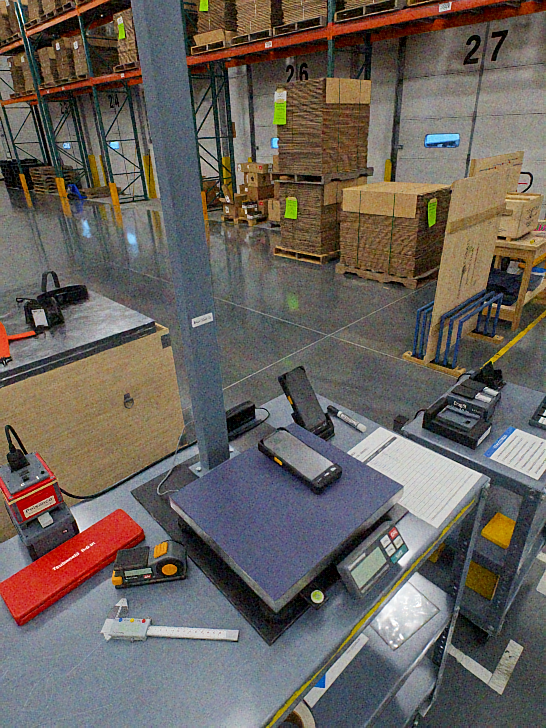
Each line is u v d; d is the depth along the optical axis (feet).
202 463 3.575
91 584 2.719
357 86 19.909
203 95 36.118
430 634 3.825
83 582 2.728
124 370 7.440
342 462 3.186
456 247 10.992
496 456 4.719
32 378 6.404
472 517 3.644
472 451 4.810
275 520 2.741
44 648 2.389
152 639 2.409
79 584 2.705
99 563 2.771
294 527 2.687
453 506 3.150
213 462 3.523
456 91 23.243
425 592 4.168
